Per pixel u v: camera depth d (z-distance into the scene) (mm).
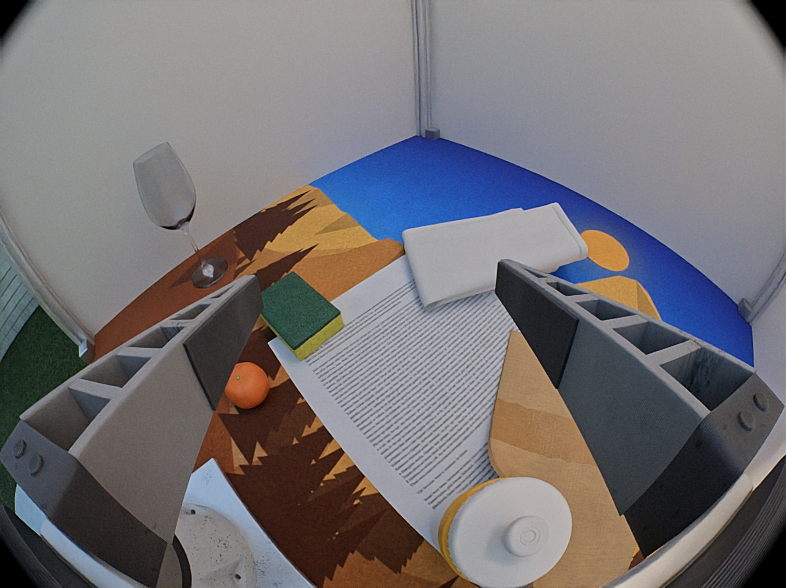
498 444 248
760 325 242
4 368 977
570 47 358
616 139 414
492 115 591
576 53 359
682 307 340
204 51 299
